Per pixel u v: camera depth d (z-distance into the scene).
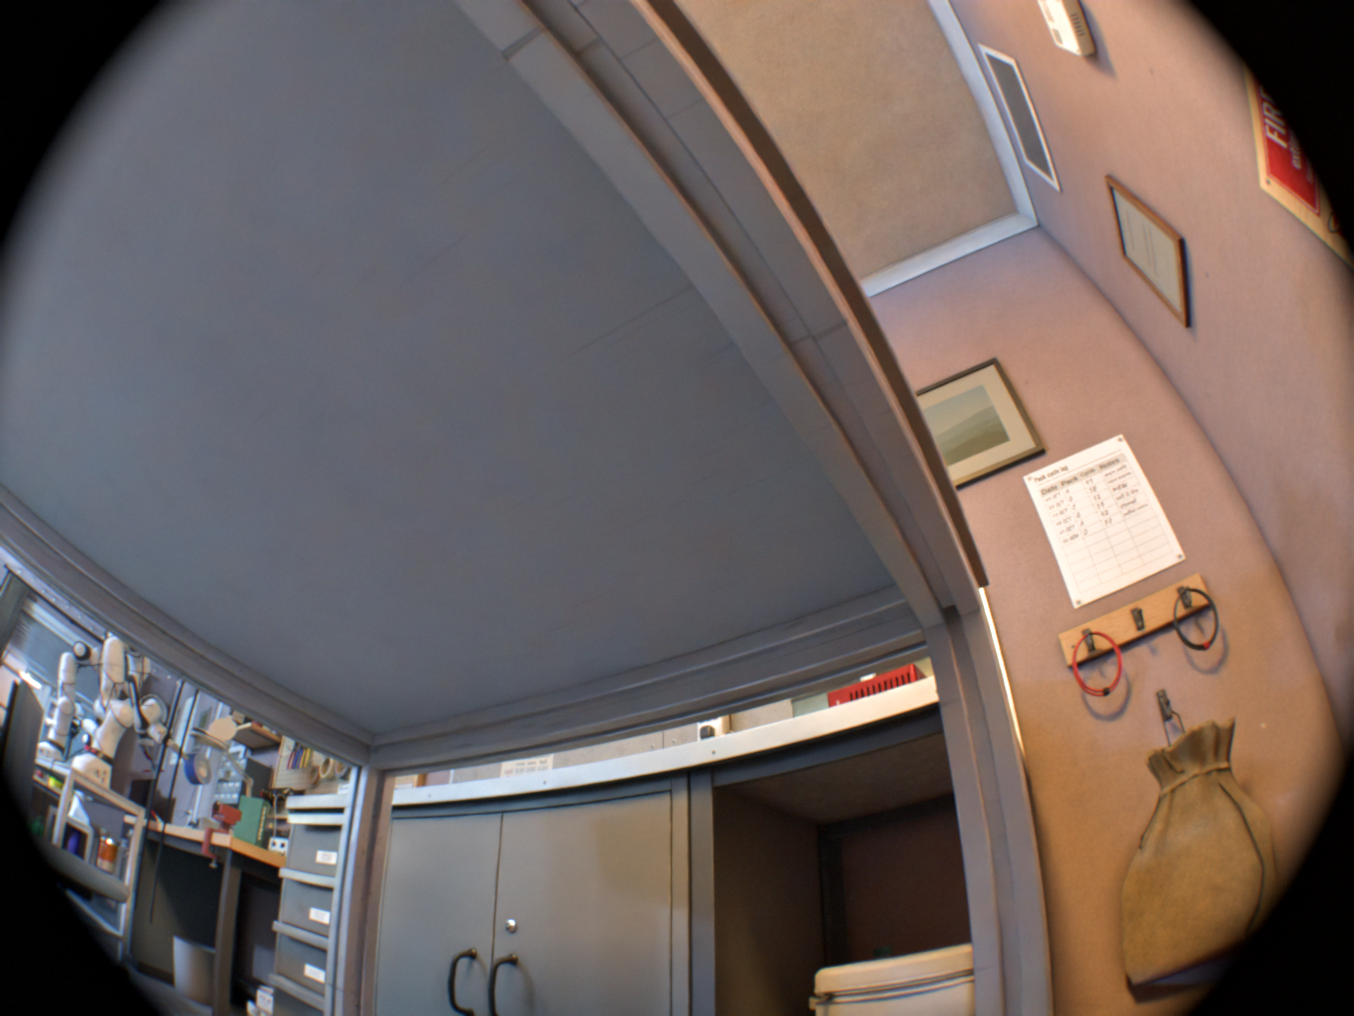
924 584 0.420
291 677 0.671
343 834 0.711
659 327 0.327
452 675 0.633
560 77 0.186
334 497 0.425
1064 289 1.515
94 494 0.418
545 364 0.344
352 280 0.296
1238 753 0.723
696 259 0.246
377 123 0.232
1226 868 0.587
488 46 0.211
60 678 1.982
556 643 0.574
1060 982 0.698
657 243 0.290
